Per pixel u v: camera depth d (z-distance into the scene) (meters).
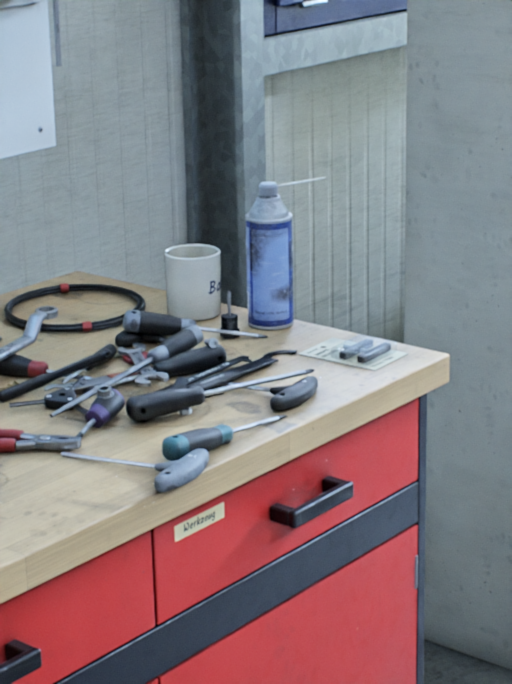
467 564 3.064
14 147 2.439
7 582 1.624
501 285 2.858
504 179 2.800
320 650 2.127
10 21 2.388
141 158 2.907
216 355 2.137
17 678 1.638
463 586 3.083
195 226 3.025
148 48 2.869
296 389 2.012
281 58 2.940
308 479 2.035
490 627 3.067
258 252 2.270
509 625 3.037
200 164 3.027
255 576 1.987
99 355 2.128
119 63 2.822
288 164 3.235
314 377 2.059
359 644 2.198
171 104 2.943
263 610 2.013
